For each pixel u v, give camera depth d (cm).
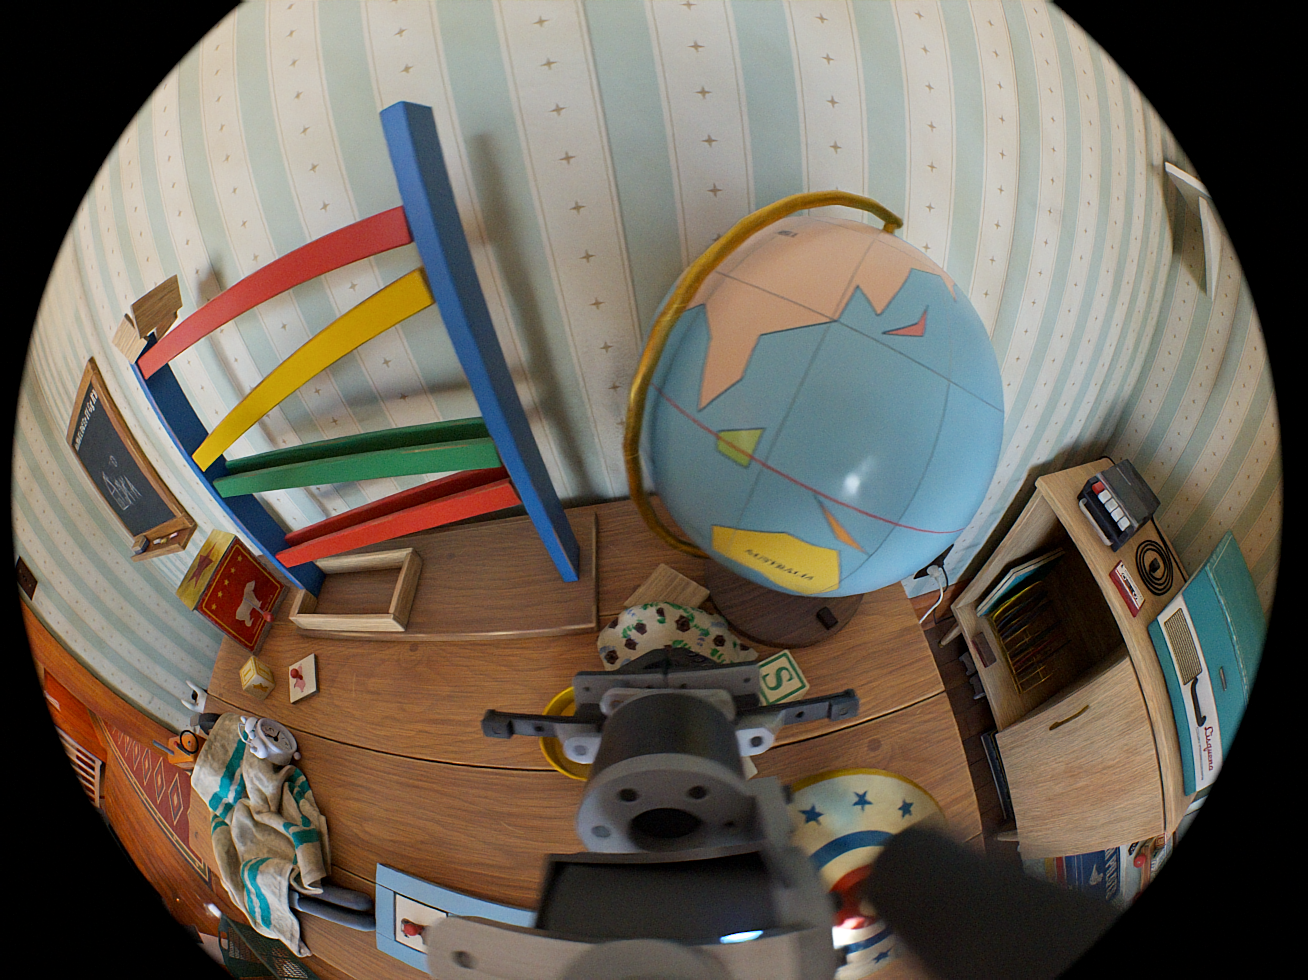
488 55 15.5
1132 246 18.4
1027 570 64.8
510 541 45.5
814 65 17.1
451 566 43.9
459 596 40.8
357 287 28.0
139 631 43.5
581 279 31.7
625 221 28.2
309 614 37.0
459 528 50.4
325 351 20.3
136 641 40.8
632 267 31.3
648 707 13.3
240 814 16.5
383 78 14.3
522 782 27.9
